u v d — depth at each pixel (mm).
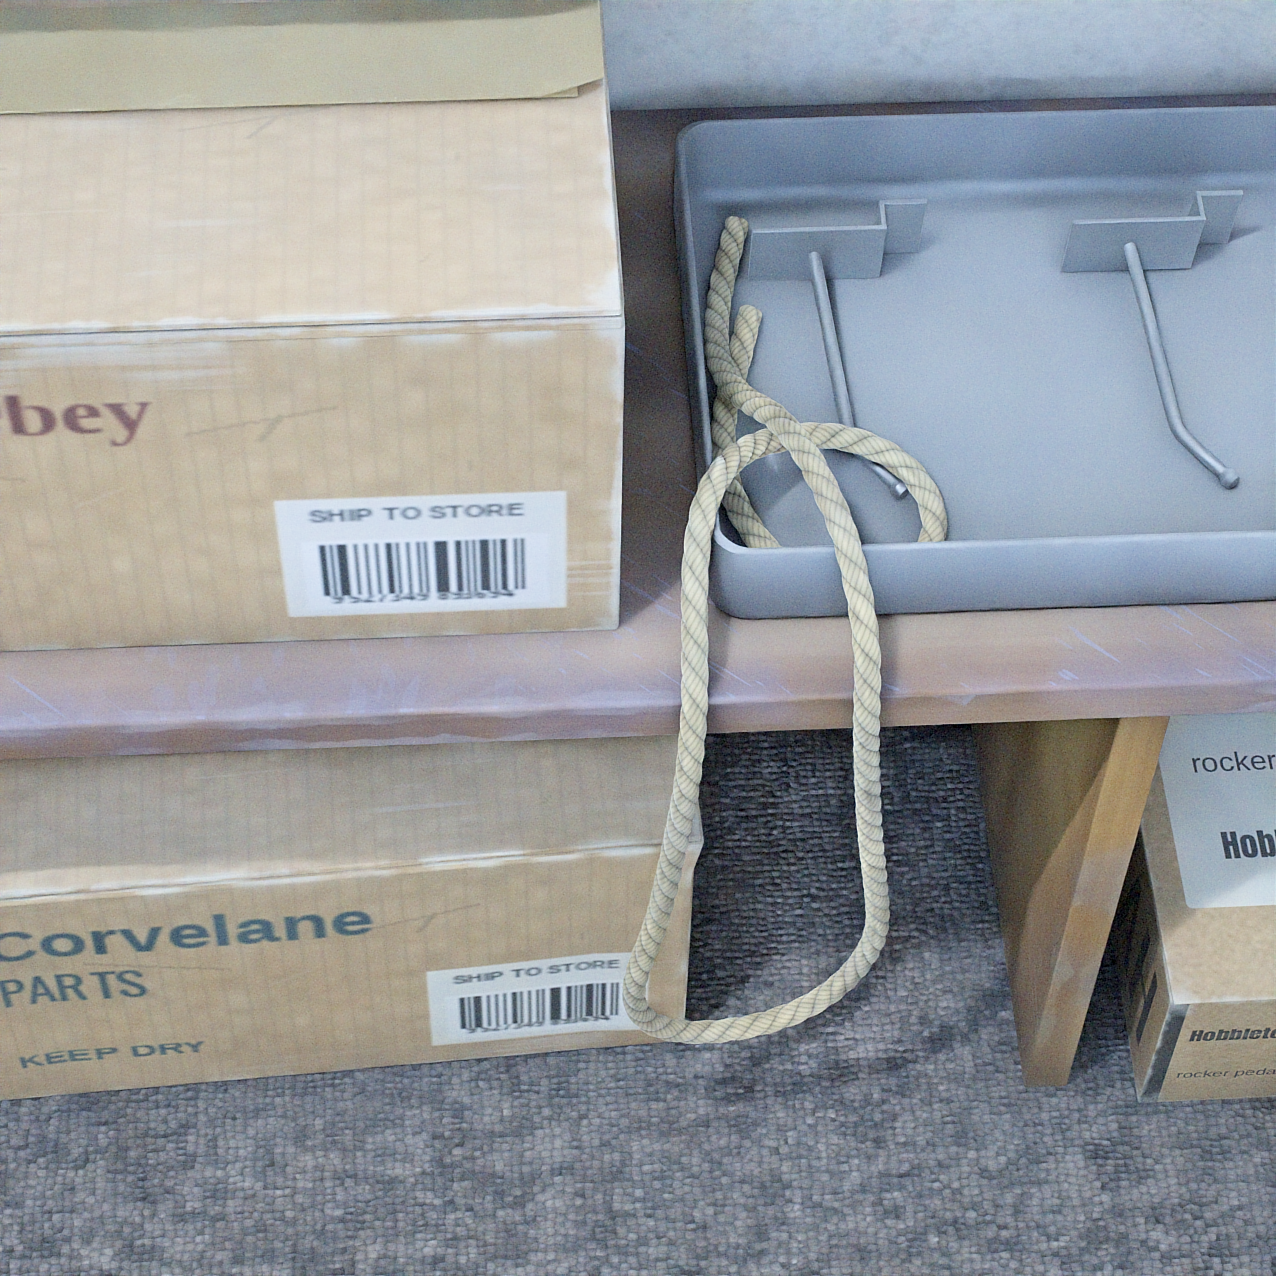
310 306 882
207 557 967
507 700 995
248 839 1132
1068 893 1141
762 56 1143
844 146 1110
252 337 884
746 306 1083
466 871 1137
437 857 1130
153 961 1166
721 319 1077
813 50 1142
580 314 884
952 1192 1227
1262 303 1100
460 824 1138
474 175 914
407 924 1164
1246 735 1258
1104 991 1283
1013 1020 1274
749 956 1290
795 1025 1271
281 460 930
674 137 1149
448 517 957
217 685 996
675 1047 1264
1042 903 1197
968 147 1114
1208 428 1064
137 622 993
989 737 1311
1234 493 1047
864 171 1121
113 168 913
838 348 1069
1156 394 1073
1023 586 1004
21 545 956
